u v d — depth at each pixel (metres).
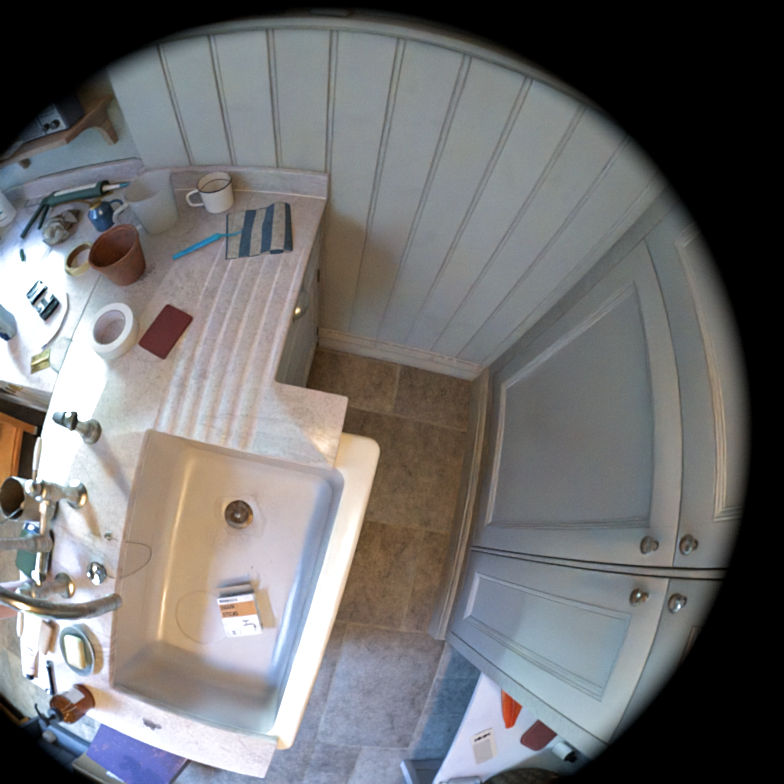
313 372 1.695
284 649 0.832
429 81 0.441
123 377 0.717
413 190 0.755
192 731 0.569
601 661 0.489
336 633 1.469
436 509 1.585
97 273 0.771
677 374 0.467
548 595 0.767
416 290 1.169
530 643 0.774
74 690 0.533
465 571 1.337
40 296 0.760
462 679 1.419
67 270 0.747
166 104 0.545
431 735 1.350
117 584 0.640
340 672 1.430
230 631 0.809
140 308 0.750
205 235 0.791
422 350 1.568
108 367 0.721
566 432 0.894
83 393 0.709
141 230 0.798
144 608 0.792
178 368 0.722
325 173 0.750
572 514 0.786
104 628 0.610
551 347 1.020
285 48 0.407
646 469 0.545
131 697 0.580
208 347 0.732
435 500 1.593
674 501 0.434
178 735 0.563
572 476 0.825
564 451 0.888
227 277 0.766
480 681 0.990
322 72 0.465
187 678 0.776
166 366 0.723
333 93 0.517
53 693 0.548
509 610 0.946
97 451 0.685
